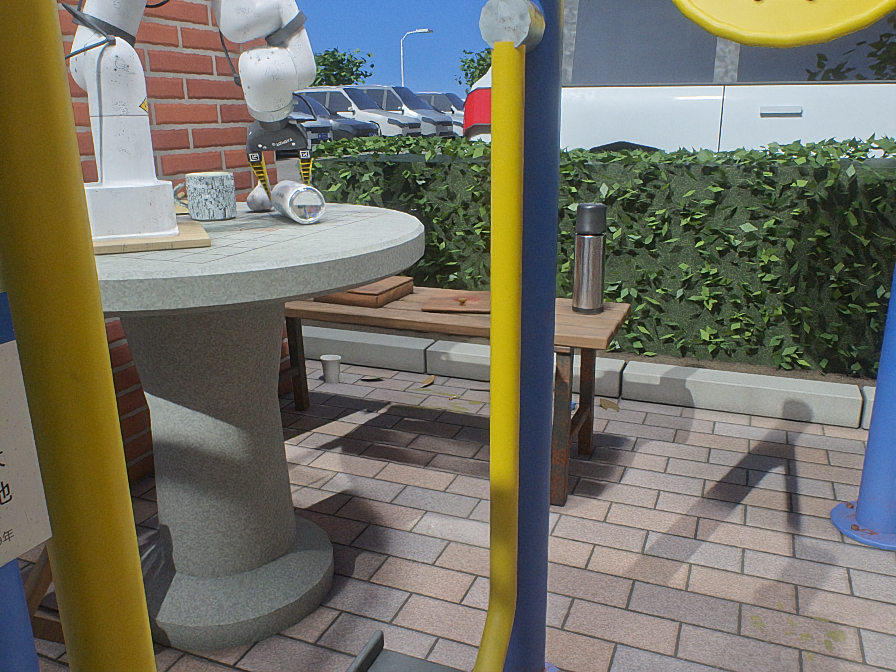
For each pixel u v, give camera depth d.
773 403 2.258
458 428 2.232
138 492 1.875
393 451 2.085
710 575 1.510
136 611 0.358
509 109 0.837
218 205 1.364
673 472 1.943
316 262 1.015
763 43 1.279
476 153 2.626
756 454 2.039
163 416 1.299
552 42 0.878
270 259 0.999
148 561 1.439
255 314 1.258
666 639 1.329
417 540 1.648
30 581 1.186
